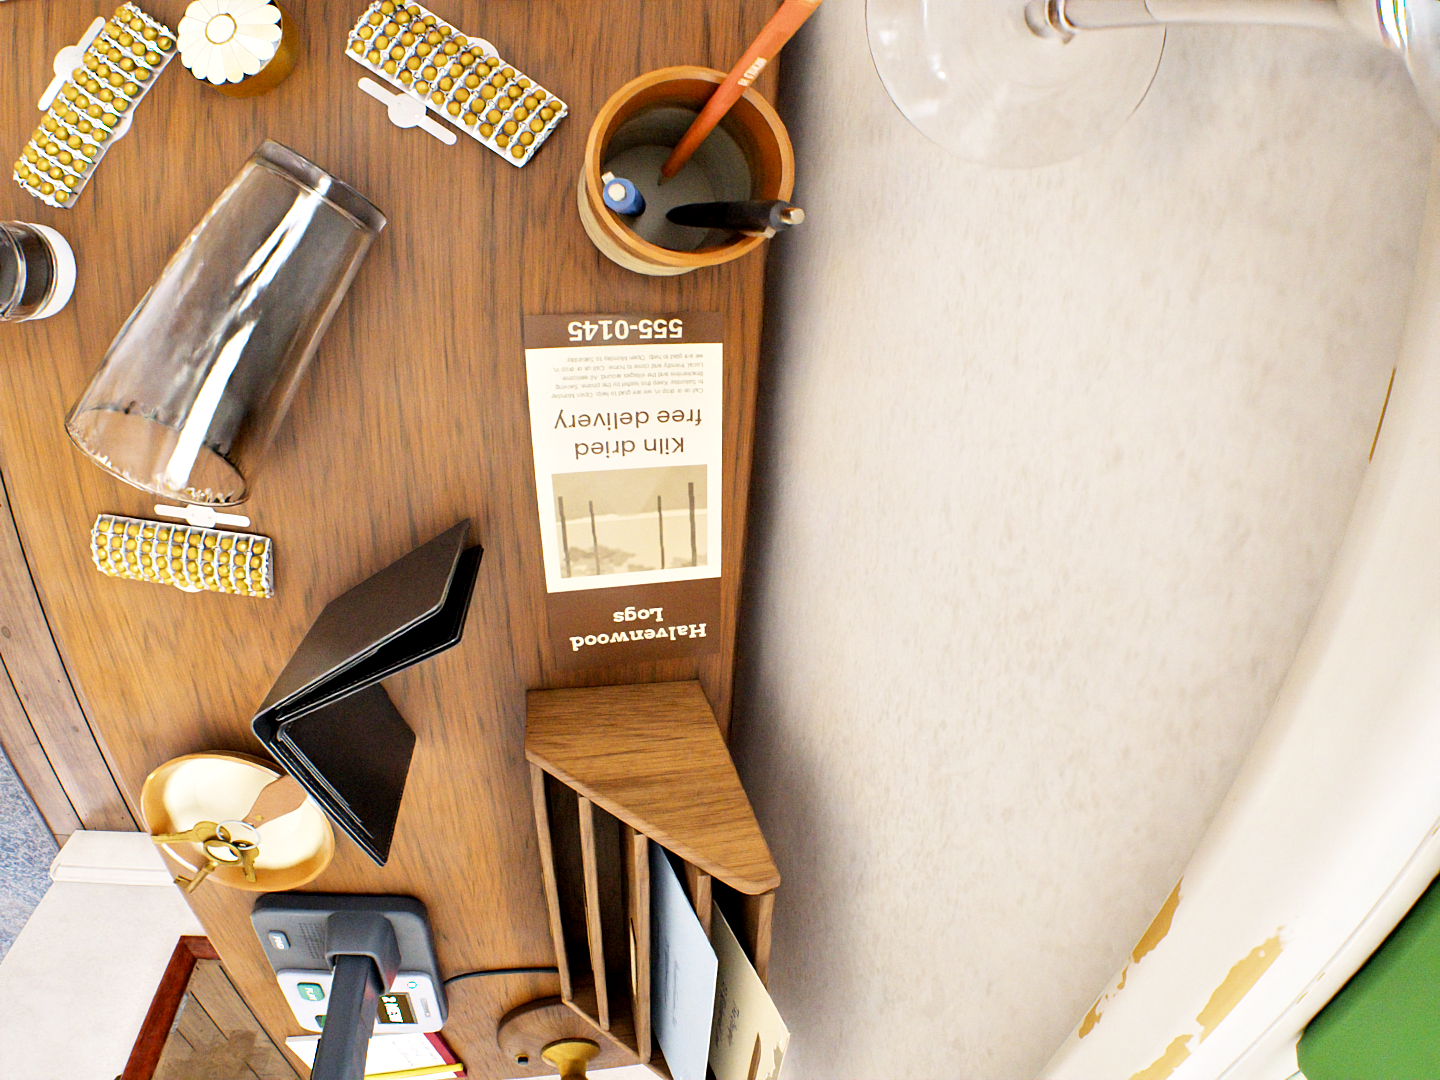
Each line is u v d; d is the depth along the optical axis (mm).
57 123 202
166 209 242
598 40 260
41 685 1037
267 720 252
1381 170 75
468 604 280
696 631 396
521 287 299
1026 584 179
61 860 1085
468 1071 546
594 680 394
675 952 318
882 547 265
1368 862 65
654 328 321
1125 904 138
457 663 369
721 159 267
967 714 209
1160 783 131
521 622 368
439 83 244
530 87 259
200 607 320
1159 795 131
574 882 444
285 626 336
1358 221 81
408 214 273
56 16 188
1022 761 180
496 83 249
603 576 367
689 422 344
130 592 306
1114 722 146
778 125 204
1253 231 101
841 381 295
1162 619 132
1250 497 110
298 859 381
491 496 336
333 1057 310
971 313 196
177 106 225
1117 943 139
